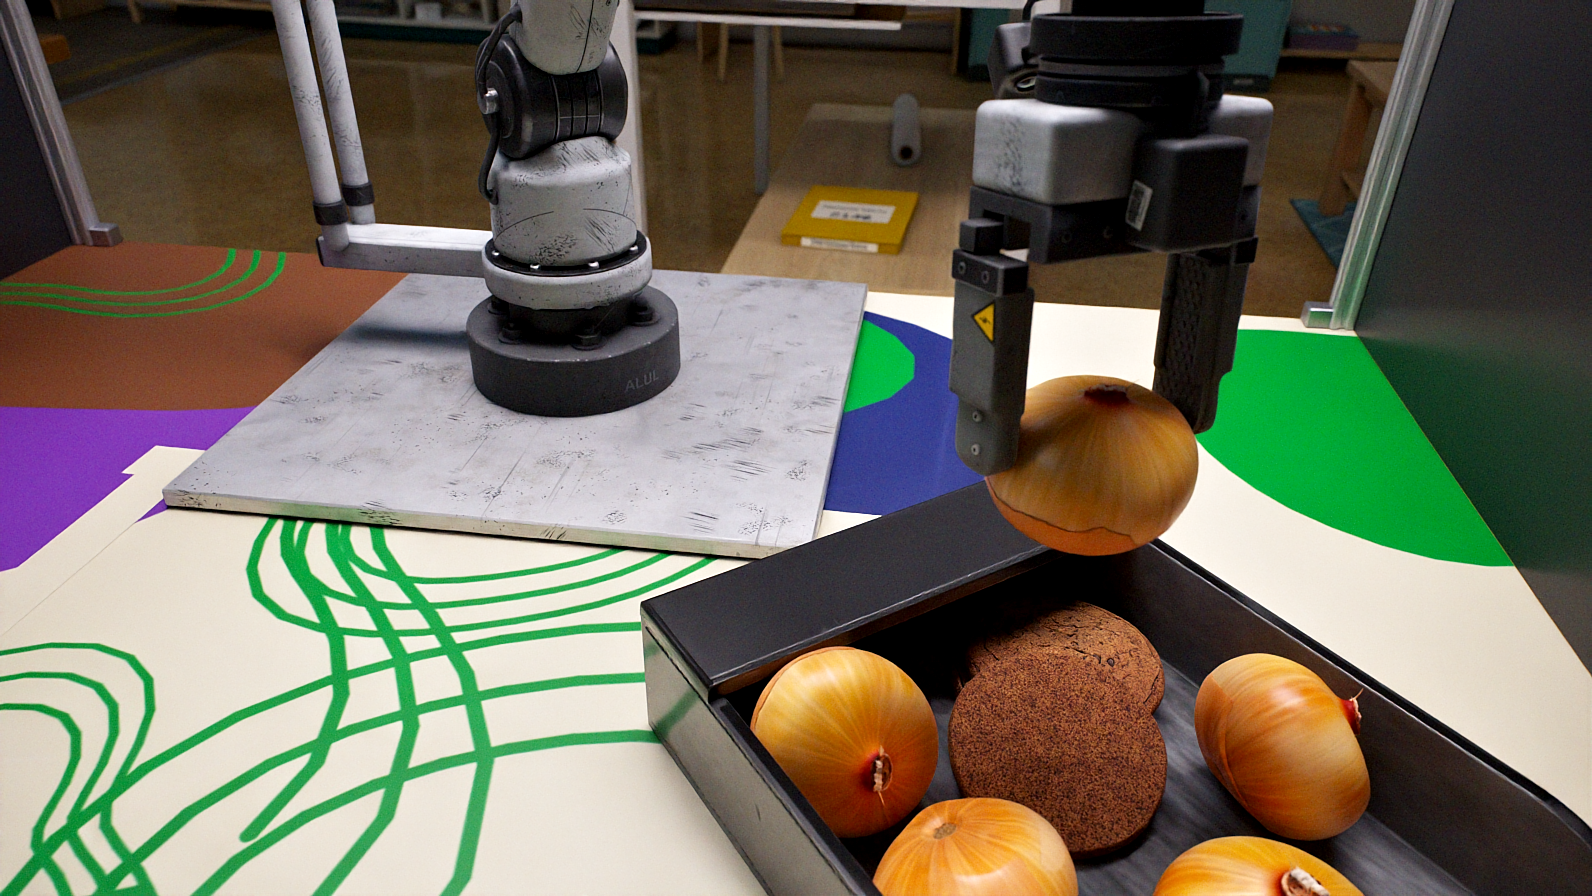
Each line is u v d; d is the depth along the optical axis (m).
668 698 0.536
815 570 0.558
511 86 0.732
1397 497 0.765
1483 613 0.662
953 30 5.378
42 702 0.587
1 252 1.045
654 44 5.264
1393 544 0.719
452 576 0.678
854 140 3.079
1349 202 3.547
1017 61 0.466
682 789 0.539
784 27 5.488
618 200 0.789
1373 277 0.958
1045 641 0.587
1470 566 0.700
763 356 0.905
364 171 0.881
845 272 2.273
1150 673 0.570
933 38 5.410
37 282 1.046
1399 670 0.618
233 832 0.517
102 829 0.518
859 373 0.913
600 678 0.604
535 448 0.779
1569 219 0.675
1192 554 0.707
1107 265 3.100
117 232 1.128
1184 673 0.599
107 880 0.495
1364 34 5.120
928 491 0.764
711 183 3.674
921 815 0.457
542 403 0.812
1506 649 0.635
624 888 0.492
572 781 0.543
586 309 0.813
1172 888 0.426
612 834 0.516
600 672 0.608
